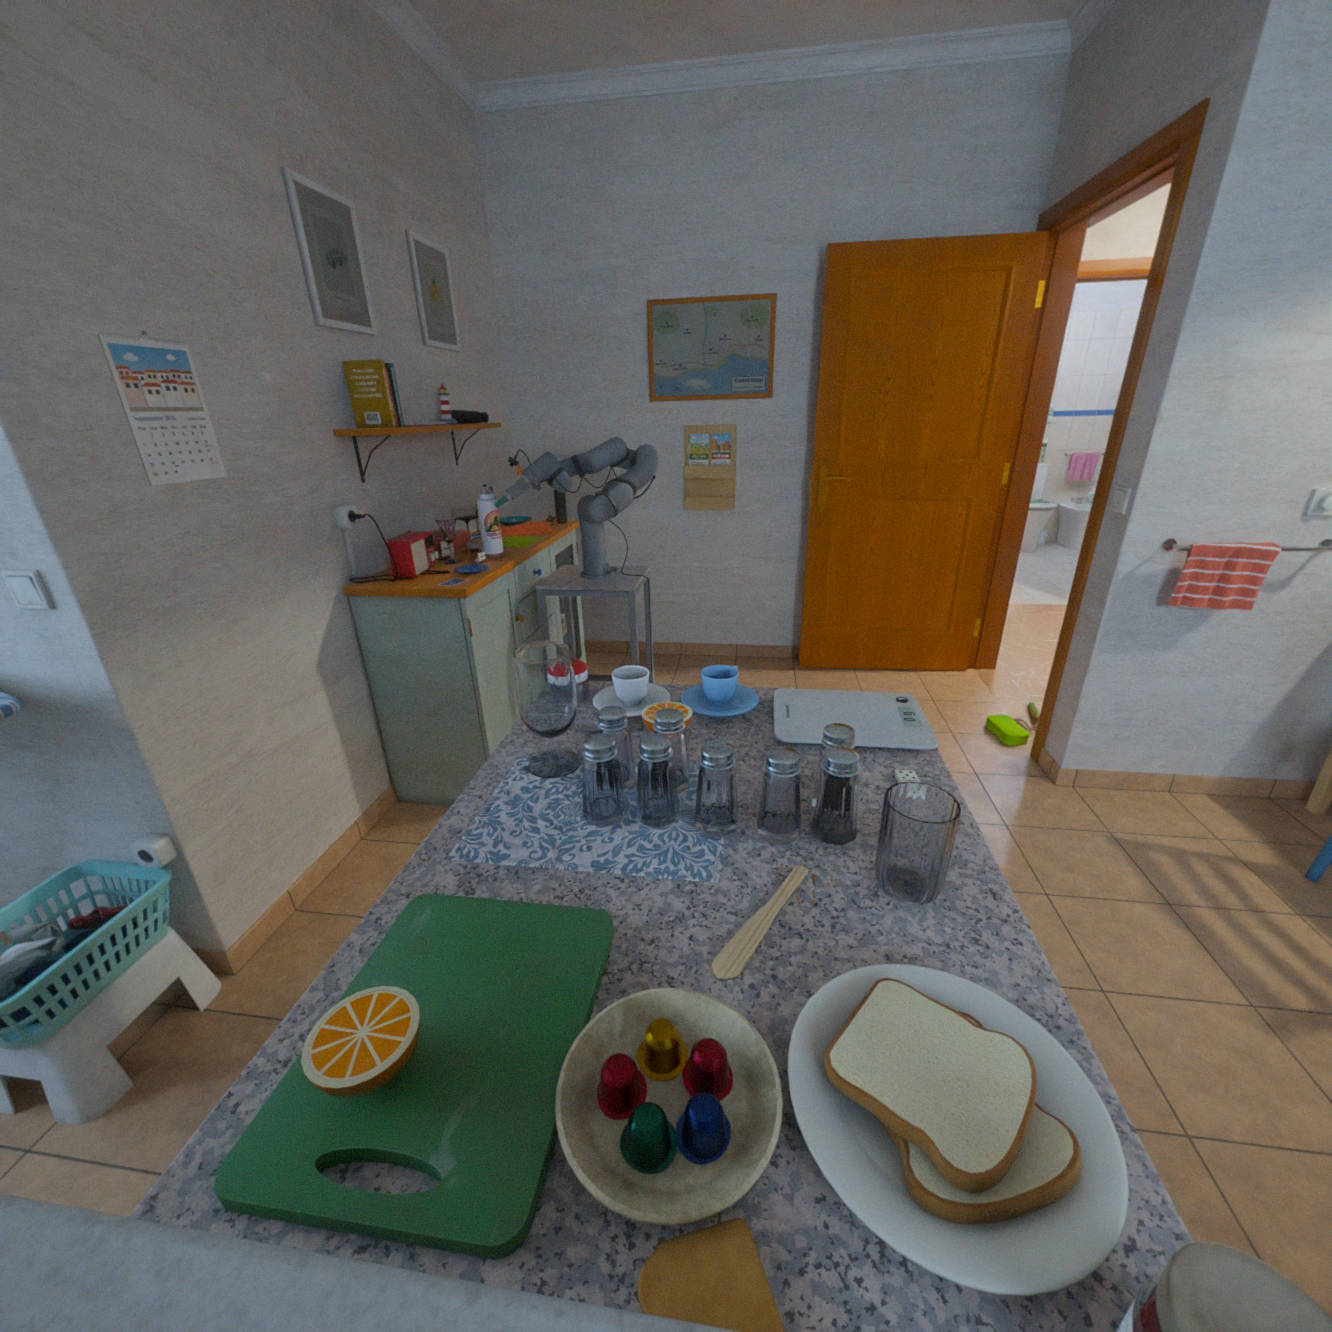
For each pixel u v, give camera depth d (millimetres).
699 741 870
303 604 1814
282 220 1685
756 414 3070
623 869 629
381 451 2161
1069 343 5647
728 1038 445
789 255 2786
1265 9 1456
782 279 2827
